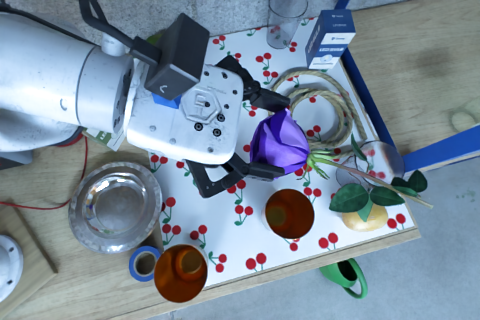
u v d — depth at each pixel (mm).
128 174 487
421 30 635
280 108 292
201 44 158
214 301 1225
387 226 481
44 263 439
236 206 486
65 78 186
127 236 449
